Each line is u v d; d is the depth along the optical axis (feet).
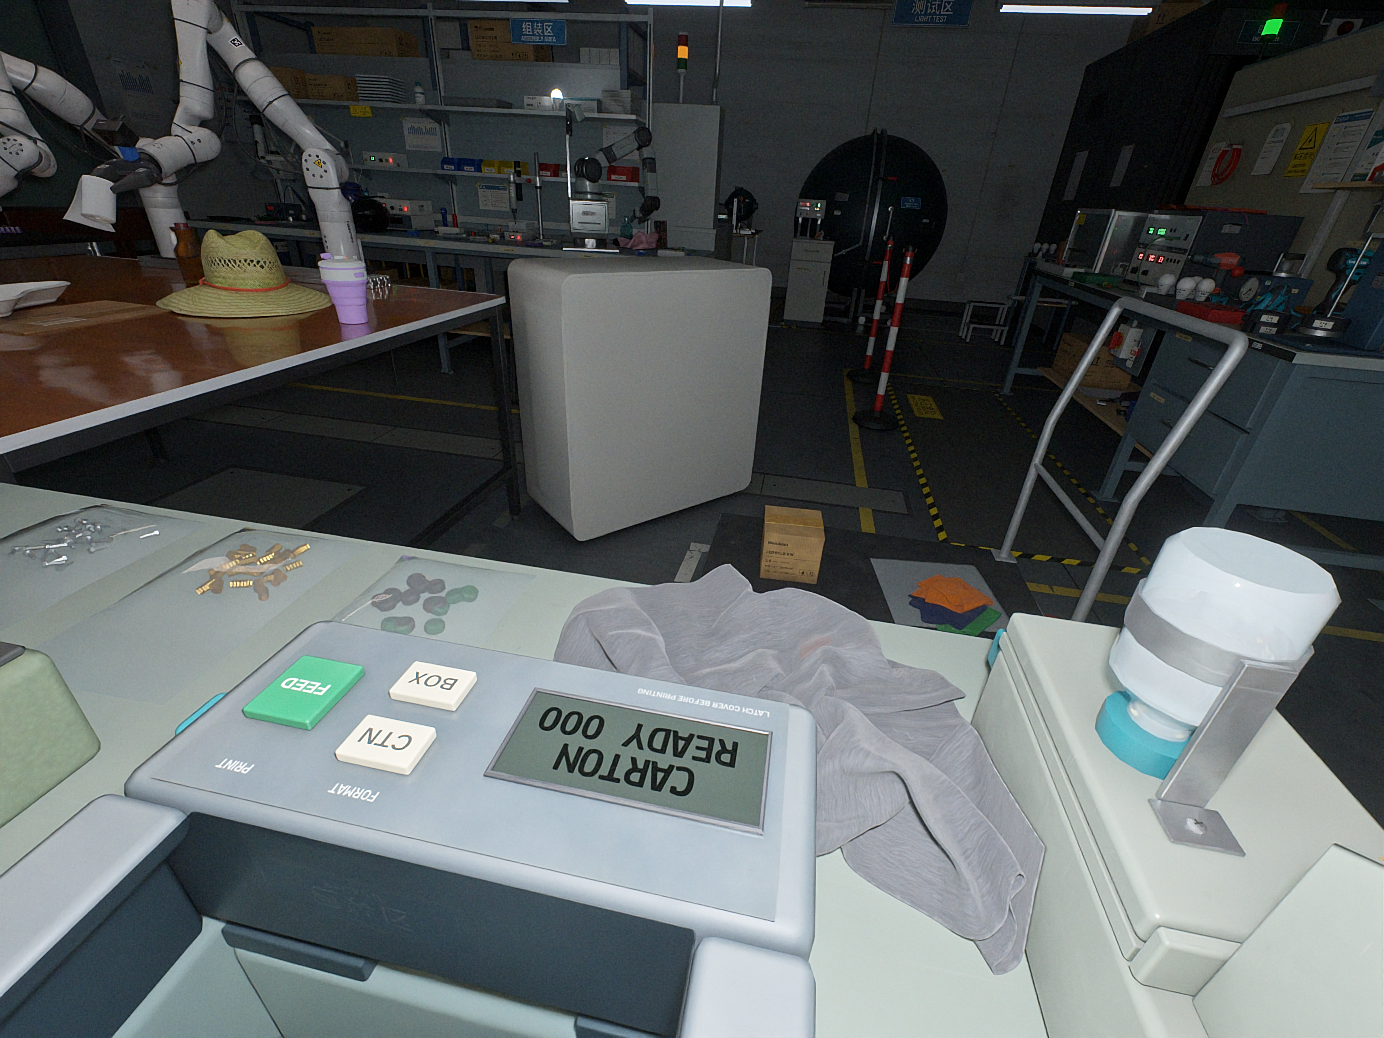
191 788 0.508
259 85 5.180
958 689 1.288
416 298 5.567
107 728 1.124
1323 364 5.394
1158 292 7.937
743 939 0.438
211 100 5.185
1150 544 7.428
